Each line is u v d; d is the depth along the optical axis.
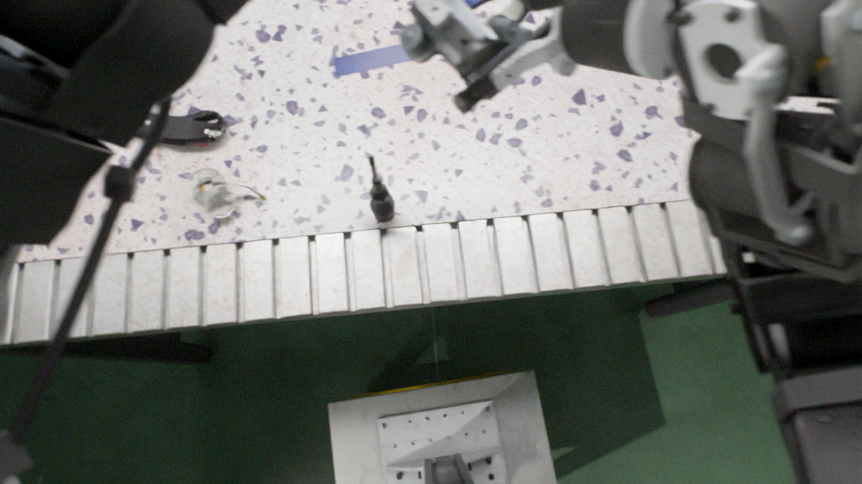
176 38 0.167
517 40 0.268
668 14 0.226
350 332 1.351
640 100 0.624
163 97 0.181
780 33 0.178
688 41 0.206
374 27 0.648
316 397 1.307
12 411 1.290
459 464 0.729
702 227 0.595
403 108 0.618
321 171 0.596
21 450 0.178
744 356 1.344
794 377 0.302
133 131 0.180
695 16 0.196
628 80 0.631
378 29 0.647
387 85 0.626
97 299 0.557
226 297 0.559
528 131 0.612
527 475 0.827
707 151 0.258
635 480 1.263
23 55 0.167
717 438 1.290
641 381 1.325
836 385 0.258
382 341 1.345
